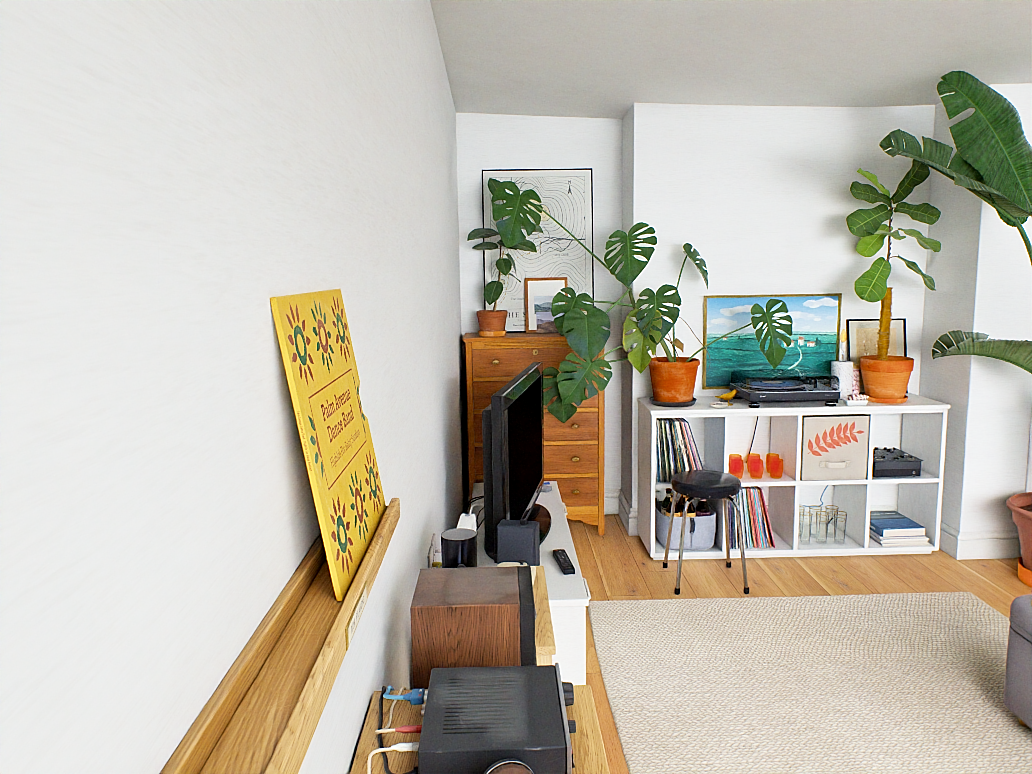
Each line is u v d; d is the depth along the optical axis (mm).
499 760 1022
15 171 362
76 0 417
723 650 2988
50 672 382
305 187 908
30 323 371
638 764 2313
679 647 3022
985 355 3535
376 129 1454
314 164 955
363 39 1328
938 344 3651
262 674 659
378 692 1271
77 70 417
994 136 3208
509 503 2776
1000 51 3012
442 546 1955
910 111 4036
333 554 799
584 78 3583
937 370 4058
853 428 3843
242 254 680
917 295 4171
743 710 2583
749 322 4157
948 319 3950
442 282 3078
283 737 549
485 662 1369
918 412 3839
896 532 3953
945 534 3980
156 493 503
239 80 681
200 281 583
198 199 582
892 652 2960
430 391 2468
